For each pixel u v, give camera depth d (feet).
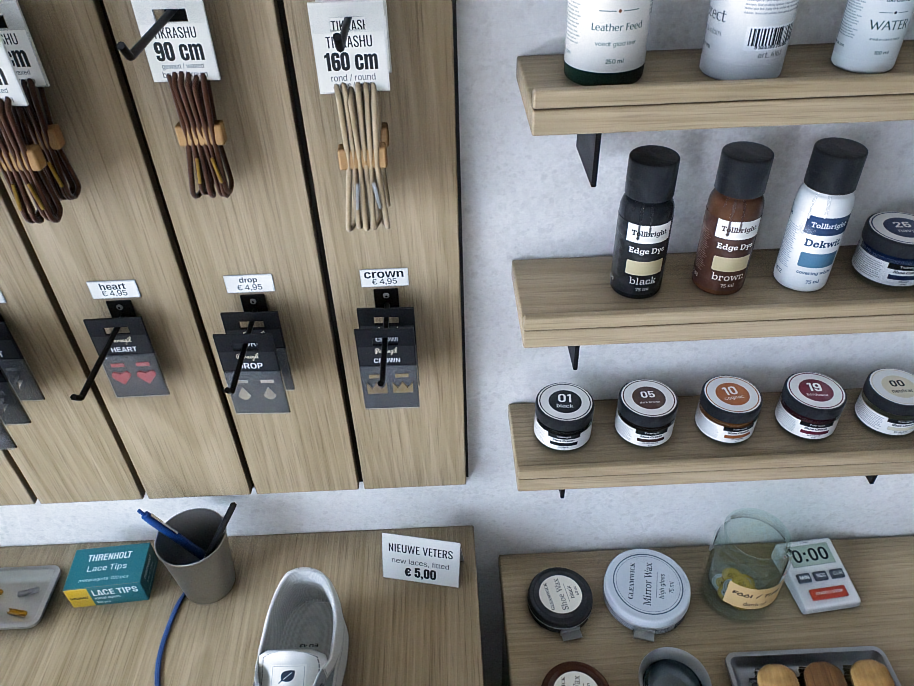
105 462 2.603
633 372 2.507
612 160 2.007
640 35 1.559
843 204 1.843
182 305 2.182
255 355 2.083
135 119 1.846
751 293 2.017
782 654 2.701
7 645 2.662
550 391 2.382
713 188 2.072
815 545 3.009
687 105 1.547
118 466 2.619
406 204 1.994
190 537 2.800
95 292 2.136
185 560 2.820
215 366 2.389
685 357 2.472
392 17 1.688
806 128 1.967
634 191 1.829
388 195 1.859
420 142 1.883
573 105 1.537
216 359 2.319
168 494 2.725
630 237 1.897
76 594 2.717
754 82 1.523
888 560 3.047
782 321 1.927
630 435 2.355
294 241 2.056
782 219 2.143
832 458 2.281
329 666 2.276
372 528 3.008
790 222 1.948
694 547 3.123
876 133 1.983
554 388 2.392
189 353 2.300
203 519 2.768
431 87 1.794
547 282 2.086
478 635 2.638
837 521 3.083
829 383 2.372
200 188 1.831
